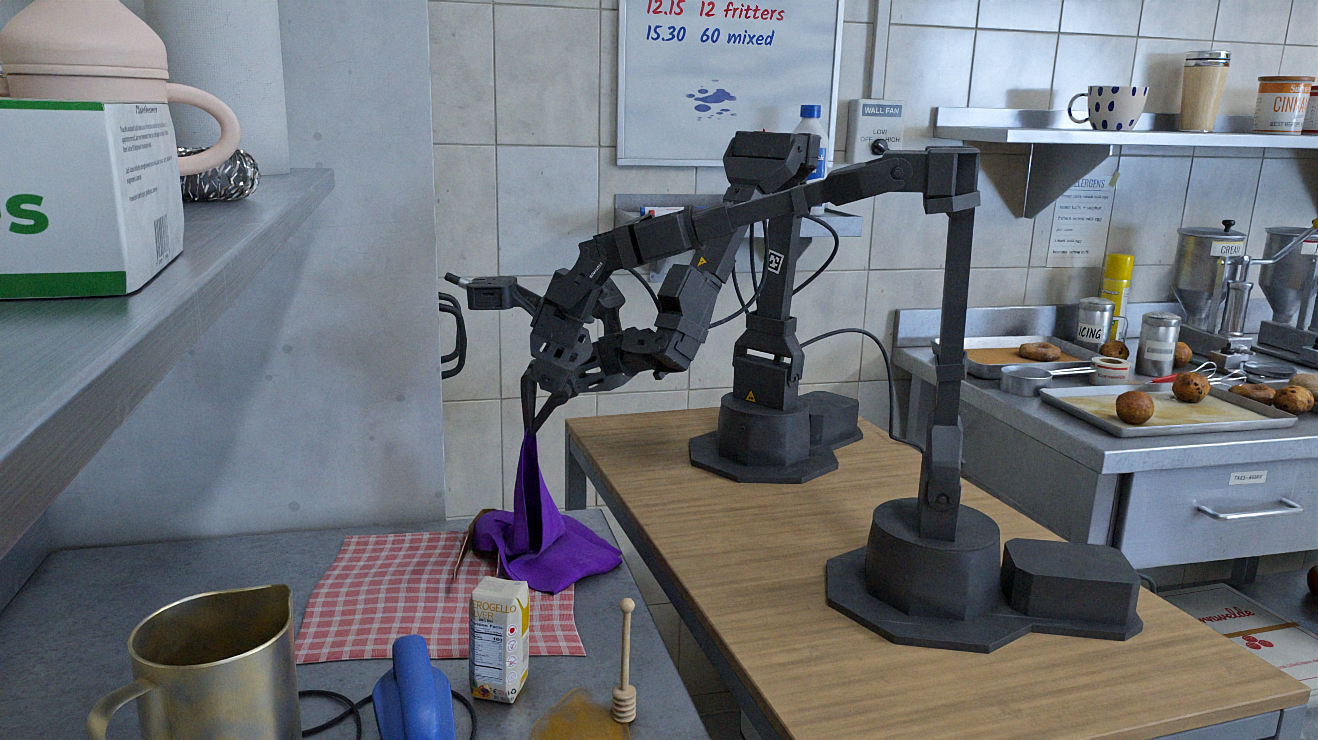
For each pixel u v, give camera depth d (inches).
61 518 42.36
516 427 77.26
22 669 33.29
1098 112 75.79
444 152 70.26
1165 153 85.60
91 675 33.05
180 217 16.72
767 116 75.14
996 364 72.85
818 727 29.73
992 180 82.04
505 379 75.96
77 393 8.99
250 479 43.97
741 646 34.13
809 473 49.78
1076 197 84.44
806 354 82.00
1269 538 64.63
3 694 31.88
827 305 81.27
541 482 40.28
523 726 30.93
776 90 74.77
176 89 19.24
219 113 19.69
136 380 10.84
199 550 42.39
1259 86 80.18
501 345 75.16
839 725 29.86
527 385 38.59
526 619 31.99
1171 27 82.41
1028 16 78.86
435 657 34.56
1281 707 32.24
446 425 75.77
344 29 40.00
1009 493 72.63
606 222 74.64
